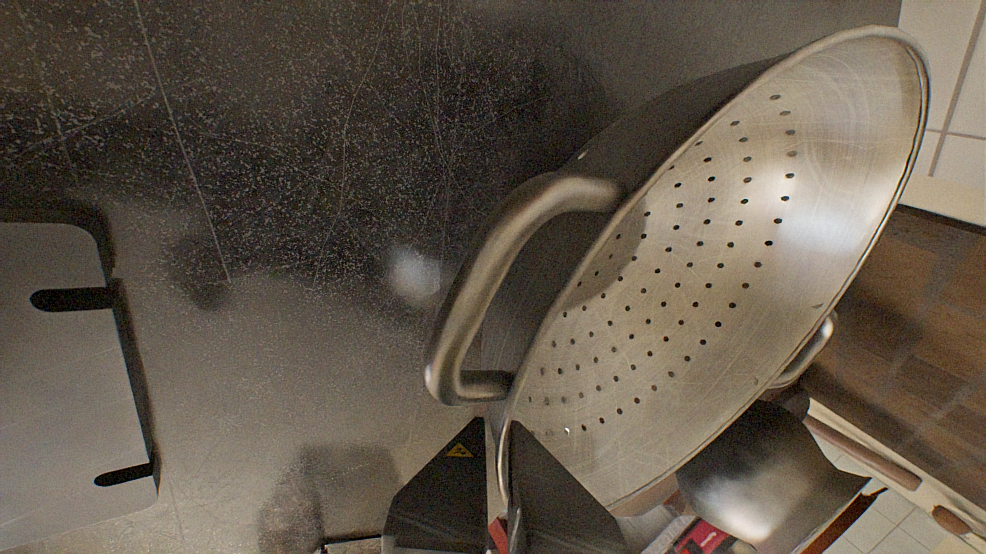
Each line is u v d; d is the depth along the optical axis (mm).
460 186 166
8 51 90
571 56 161
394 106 137
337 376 185
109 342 122
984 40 249
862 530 1861
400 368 203
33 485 132
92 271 111
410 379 211
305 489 214
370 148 140
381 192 151
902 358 681
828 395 1225
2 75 91
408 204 159
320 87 124
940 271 444
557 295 92
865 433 1301
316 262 152
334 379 185
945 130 311
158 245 124
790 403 996
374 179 147
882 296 566
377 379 199
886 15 260
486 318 141
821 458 555
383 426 219
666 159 85
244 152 122
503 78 152
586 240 94
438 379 79
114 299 121
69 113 100
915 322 562
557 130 177
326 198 142
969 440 773
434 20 130
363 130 136
